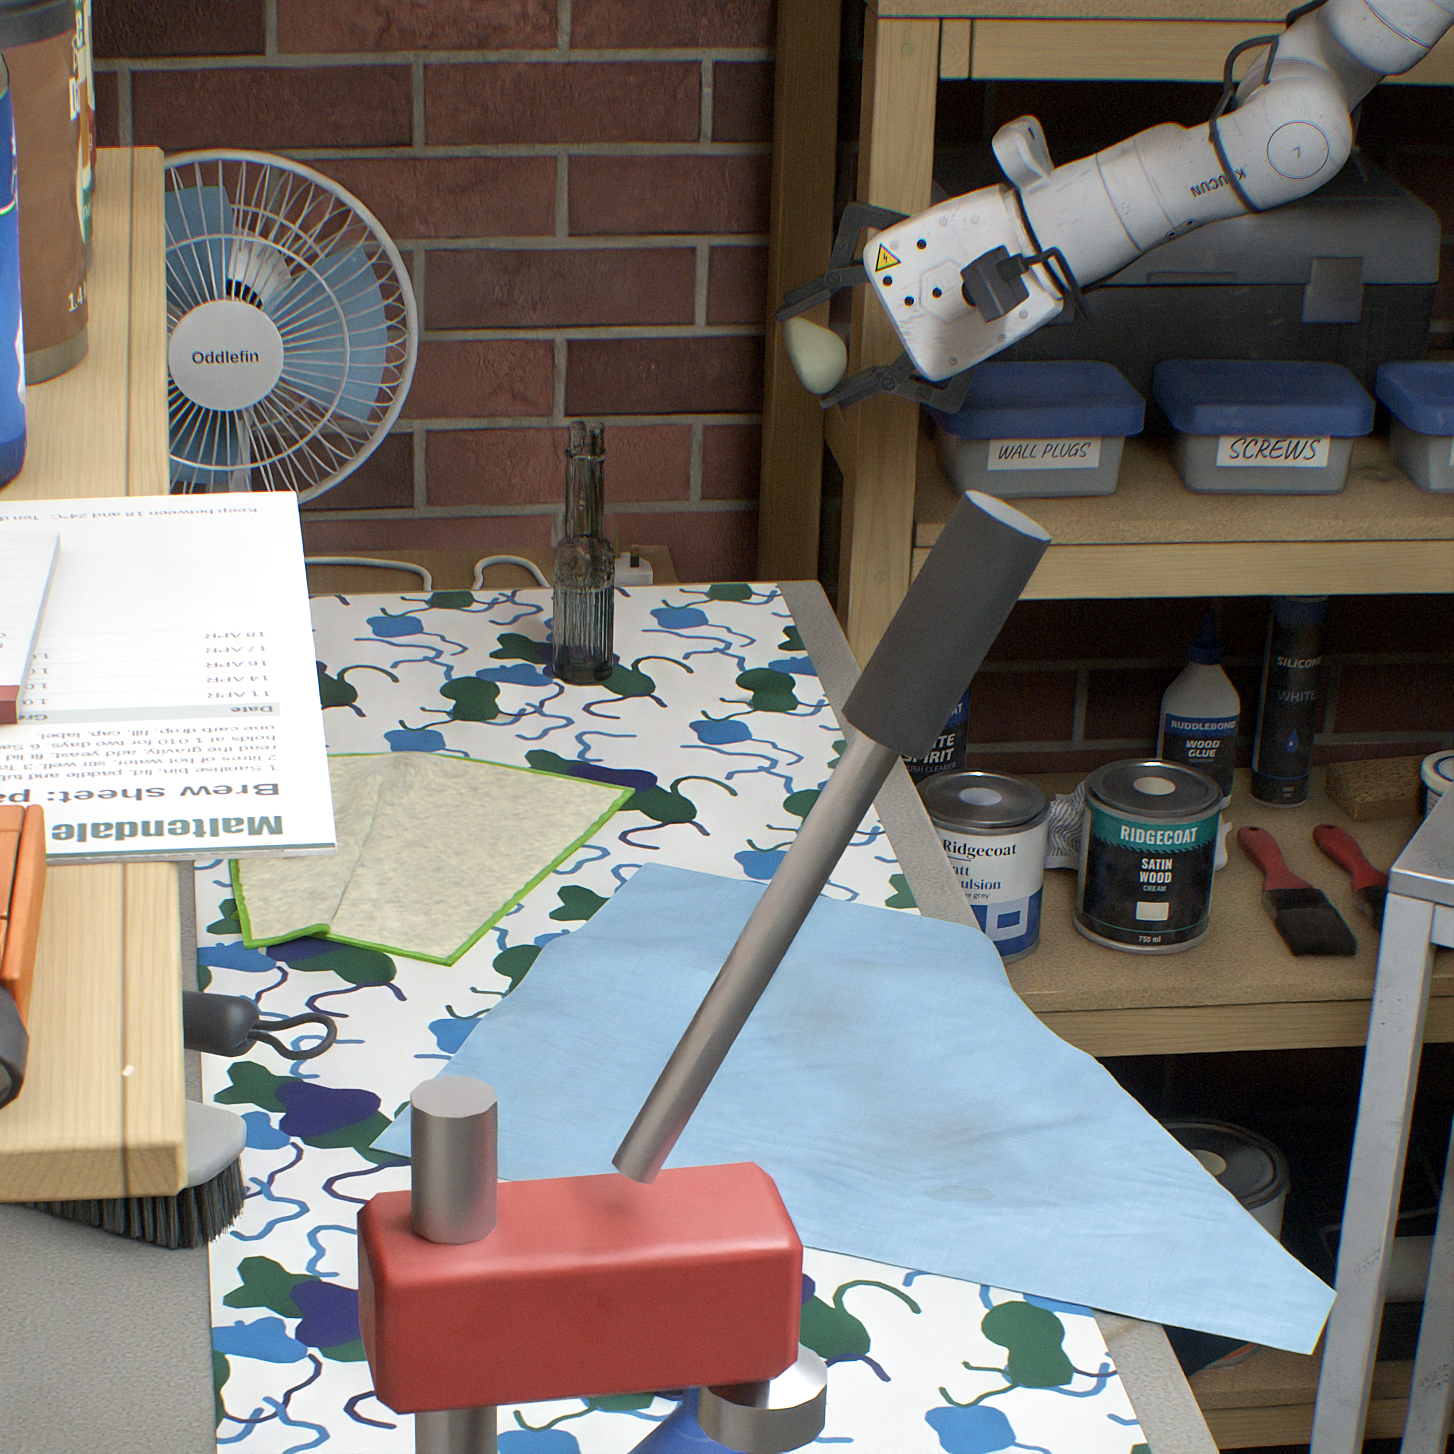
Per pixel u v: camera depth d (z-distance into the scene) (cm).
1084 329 262.5
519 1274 97.3
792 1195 169.7
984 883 270.7
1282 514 254.5
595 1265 97.7
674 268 279.9
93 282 149.0
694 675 225.1
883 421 246.4
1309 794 303.7
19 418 125.9
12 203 122.3
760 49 271.9
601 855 202.0
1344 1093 326.4
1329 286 262.7
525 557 282.0
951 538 91.1
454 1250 97.5
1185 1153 174.1
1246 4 234.5
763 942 95.7
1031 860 271.5
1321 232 261.2
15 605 114.2
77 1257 164.1
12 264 123.2
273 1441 151.4
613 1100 177.3
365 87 269.6
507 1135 174.1
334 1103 176.7
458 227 276.1
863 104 238.1
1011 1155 173.4
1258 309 263.5
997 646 299.7
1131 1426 153.6
